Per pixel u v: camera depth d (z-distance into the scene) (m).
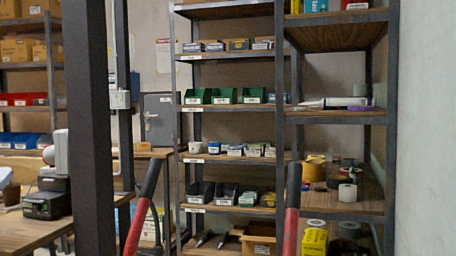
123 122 1.549
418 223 0.998
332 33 1.785
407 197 1.150
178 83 3.188
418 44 1.015
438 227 0.808
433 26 0.862
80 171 1.190
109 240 1.250
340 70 2.812
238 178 3.115
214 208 2.717
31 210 1.248
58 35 3.481
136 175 3.384
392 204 1.375
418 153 1.005
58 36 3.482
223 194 2.981
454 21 0.711
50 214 1.222
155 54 3.223
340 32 1.759
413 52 1.079
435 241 0.831
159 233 2.045
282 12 1.423
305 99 2.903
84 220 1.203
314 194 1.643
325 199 1.563
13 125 3.723
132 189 1.583
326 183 1.764
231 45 2.636
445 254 0.756
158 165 0.883
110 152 1.252
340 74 2.814
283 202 1.489
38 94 3.313
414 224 1.047
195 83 3.139
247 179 3.094
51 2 3.087
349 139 2.839
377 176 1.944
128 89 1.546
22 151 3.160
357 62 2.773
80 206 1.202
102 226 1.212
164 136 3.058
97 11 1.177
